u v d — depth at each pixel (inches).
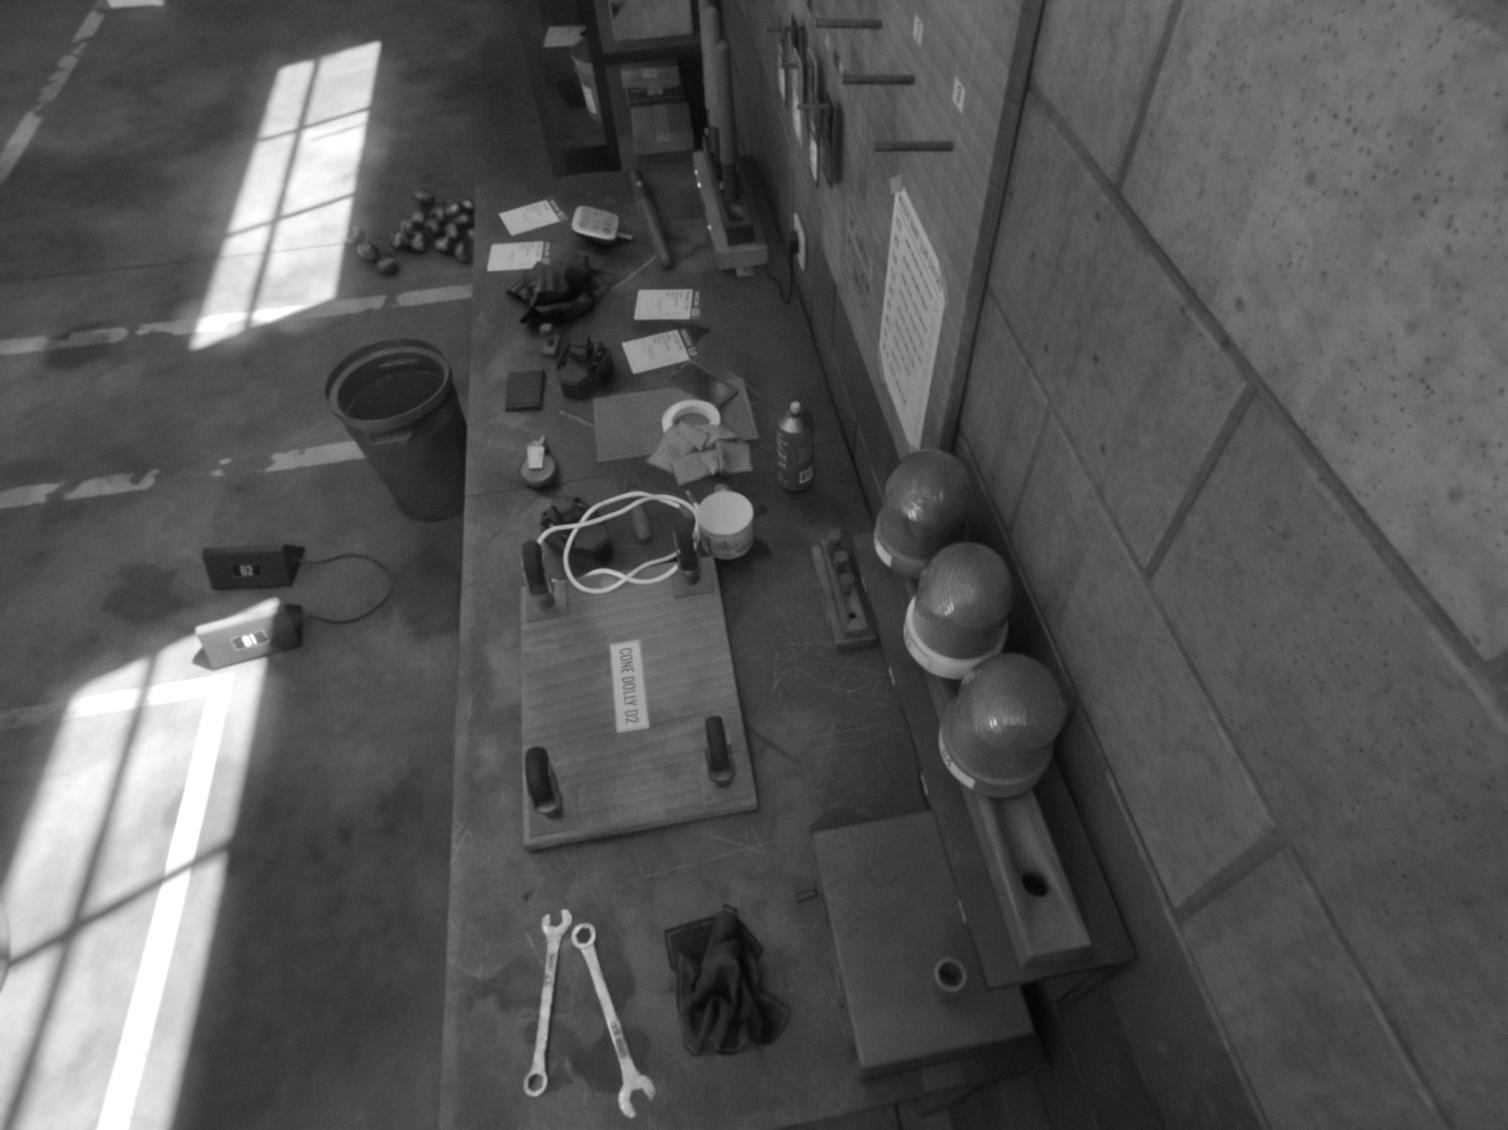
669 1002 45.19
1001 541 38.35
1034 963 30.56
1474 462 15.16
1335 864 20.23
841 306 63.31
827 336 70.48
